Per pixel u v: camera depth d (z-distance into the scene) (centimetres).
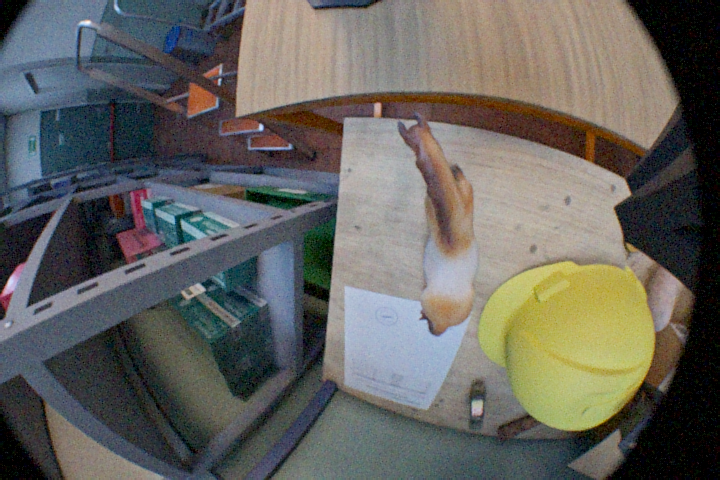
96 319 9.5
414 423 35.3
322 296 85.0
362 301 34.1
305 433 33.8
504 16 10.4
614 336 5.5
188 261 17.5
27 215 25.1
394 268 29.9
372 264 31.6
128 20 78.7
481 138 19.7
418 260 27.8
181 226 41.9
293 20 22.6
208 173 103.5
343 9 19.0
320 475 24.3
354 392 42.8
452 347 27.7
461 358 27.3
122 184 63.9
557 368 9.3
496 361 22.9
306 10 21.2
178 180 88.7
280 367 48.3
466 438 28.1
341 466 26.4
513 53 11.9
